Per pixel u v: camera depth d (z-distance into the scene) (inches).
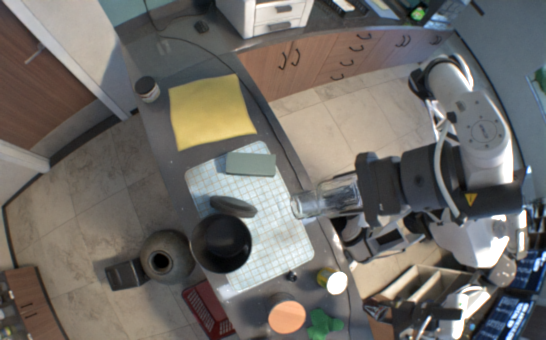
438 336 12.65
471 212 5.44
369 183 11.00
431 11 36.45
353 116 66.08
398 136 65.52
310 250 28.99
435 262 58.85
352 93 67.49
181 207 29.81
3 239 53.42
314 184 62.53
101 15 27.36
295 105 66.14
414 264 58.91
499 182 4.57
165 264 58.35
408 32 41.55
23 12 14.97
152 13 32.98
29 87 33.22
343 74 60.30
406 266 58.86
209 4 36.03
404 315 17.07
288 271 28.11
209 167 30.49
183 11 35.67
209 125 31.47
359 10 37.00
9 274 40.38
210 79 32.65
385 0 39.25
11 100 31.66
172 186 30.21
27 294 44.39
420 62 70.26
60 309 55.06
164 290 57.68
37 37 21.65
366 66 59.16
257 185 30.20
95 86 44.06
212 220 29.22
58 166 62.66
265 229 29.37
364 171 11.21
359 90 67.82
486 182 5.08
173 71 33.03
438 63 8.61
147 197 61.49
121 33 33.91
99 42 33.32
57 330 48.81
